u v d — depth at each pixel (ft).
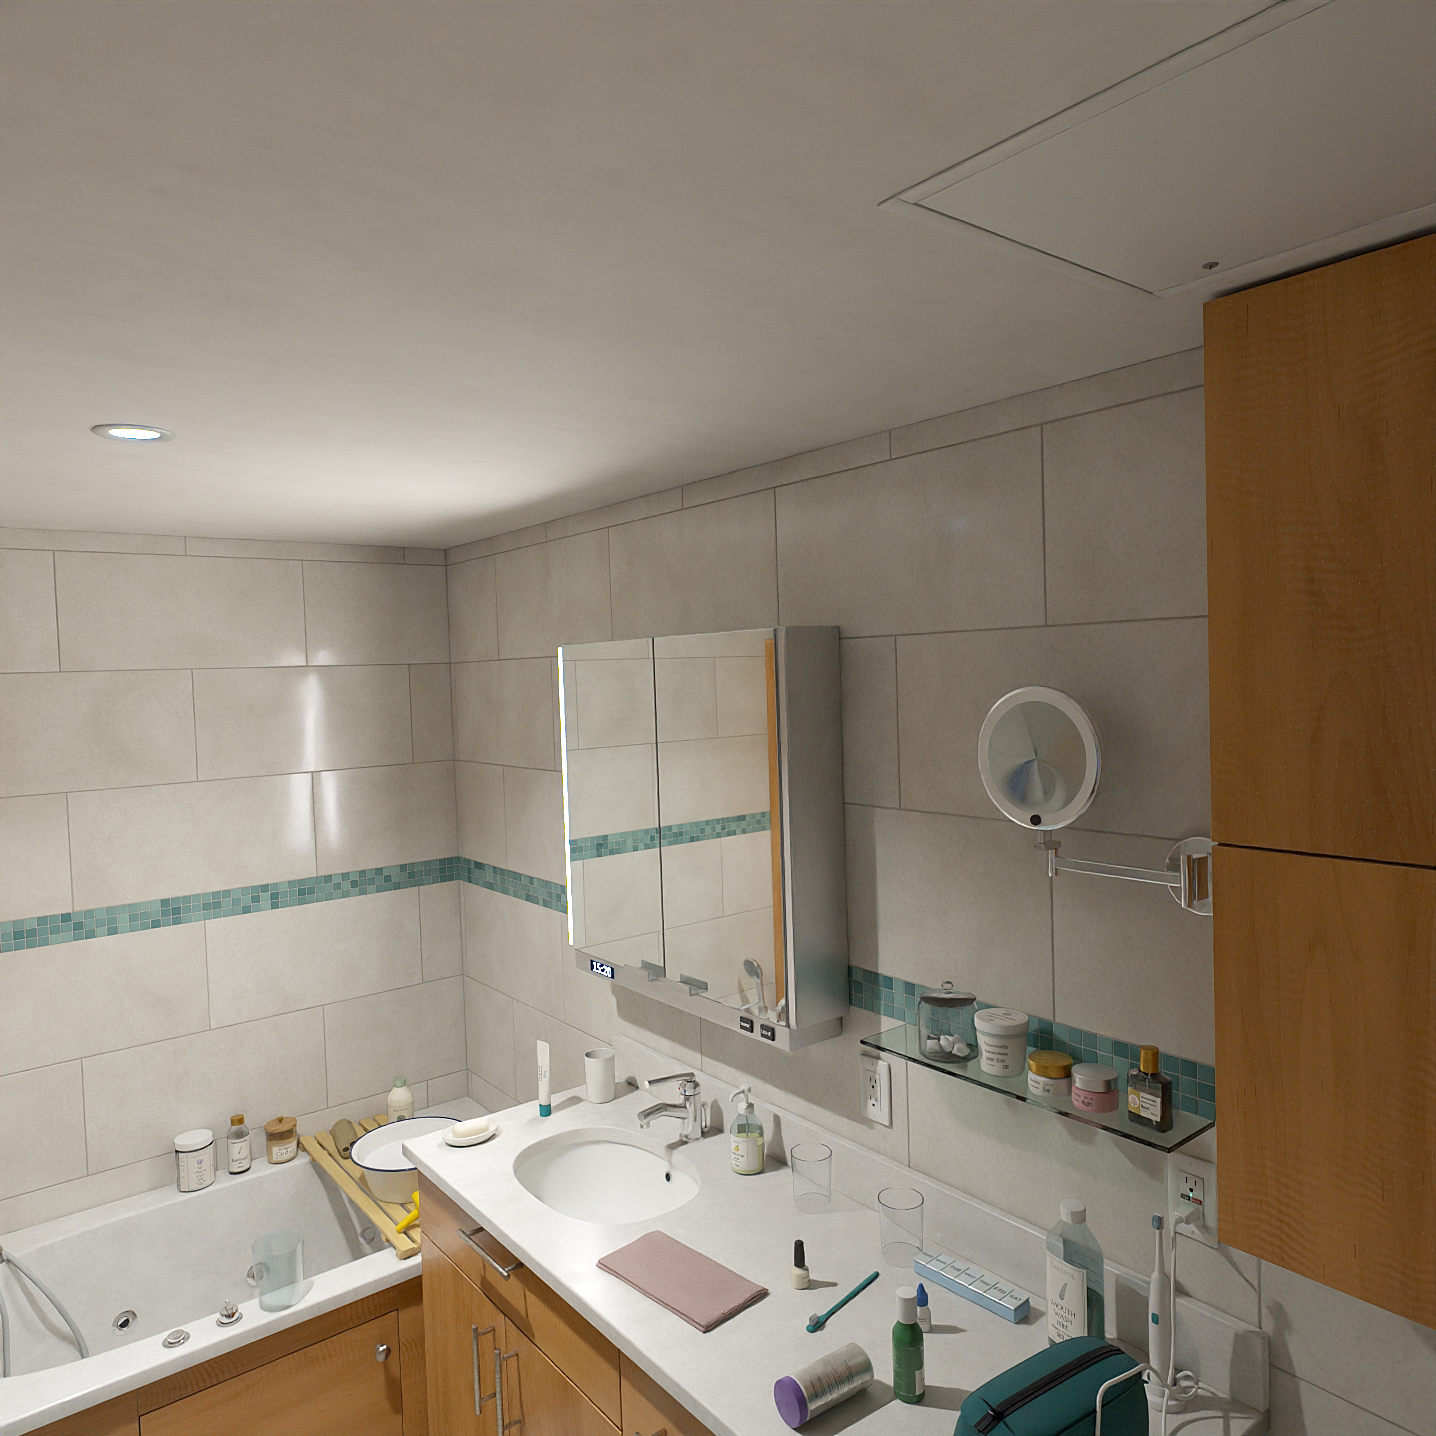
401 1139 9.111
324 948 9.906
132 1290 8.576
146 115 2.417
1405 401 3.359
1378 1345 4.134
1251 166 2.834
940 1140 5.855
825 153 2.701
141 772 8.937
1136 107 2.510
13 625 8.363
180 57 2.199
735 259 3.379
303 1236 9.428
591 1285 5.524
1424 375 3.314
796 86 2.386
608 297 3.682
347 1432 7.494
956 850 5.668
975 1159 5.667
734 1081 7.301
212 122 2.456
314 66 2.247
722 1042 7.387
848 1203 6.280
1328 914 3.614
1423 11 2.168
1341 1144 3.617
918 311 3.935
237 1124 9.228
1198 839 4.561
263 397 4.815
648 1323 5.185
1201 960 4.624
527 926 9.618
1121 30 2.213
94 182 2.727
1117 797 4.905
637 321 3.943
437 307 3.726
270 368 4.378
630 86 2.363
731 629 7.088
